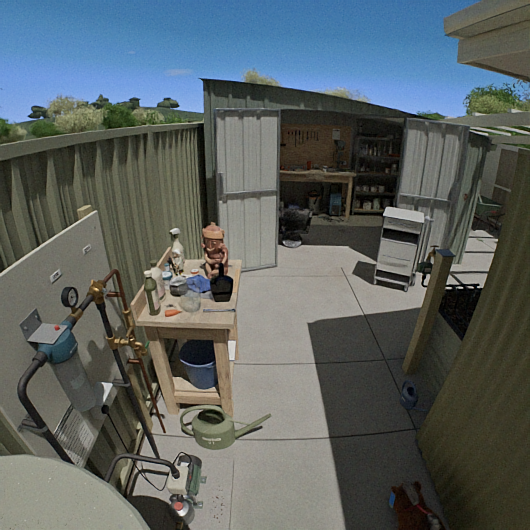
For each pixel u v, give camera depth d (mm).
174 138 2511
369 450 1653
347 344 2593
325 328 2808
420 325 2036
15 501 341
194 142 3384
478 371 1163
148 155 1939
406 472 1486
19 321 734
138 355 1450
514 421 889
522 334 911
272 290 3436
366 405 1980
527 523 676
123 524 352
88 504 370
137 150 1797
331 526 1243
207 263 1897
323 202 6381
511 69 1172
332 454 1646
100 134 1270
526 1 640
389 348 2521
